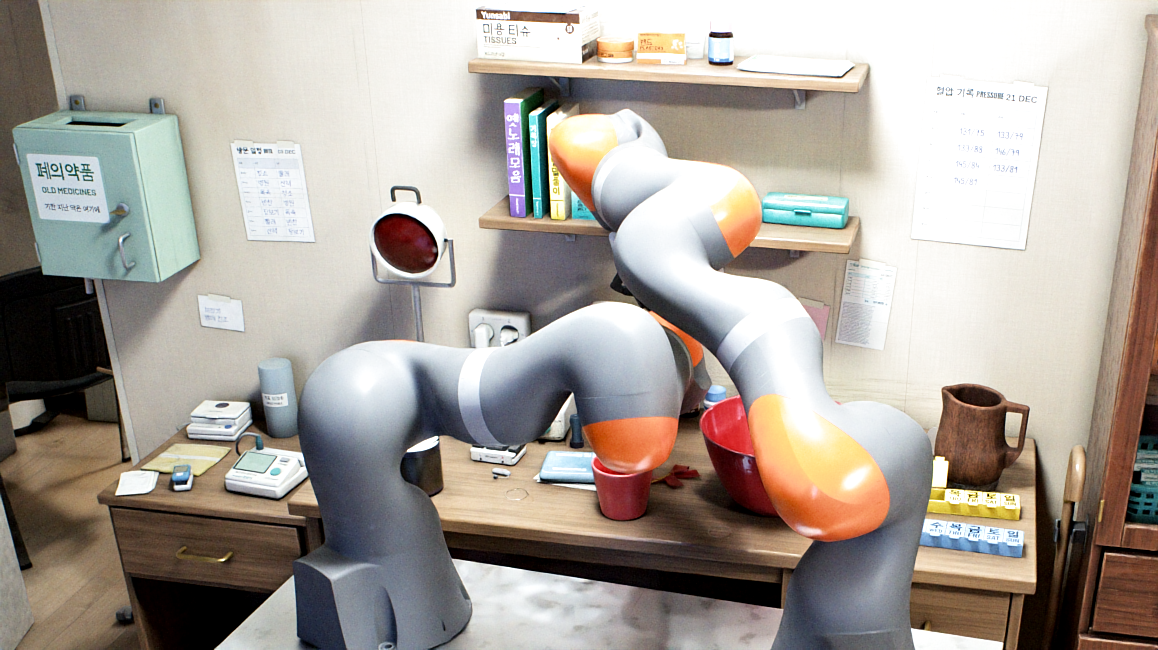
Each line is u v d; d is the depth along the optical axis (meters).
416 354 1.931
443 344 2.846
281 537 2.649
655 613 2.168
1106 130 2.411
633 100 2.534
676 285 1.853
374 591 2.015
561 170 2.207
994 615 2.310
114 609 3.452
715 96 2.504
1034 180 2.473
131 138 2.563
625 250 1.880
